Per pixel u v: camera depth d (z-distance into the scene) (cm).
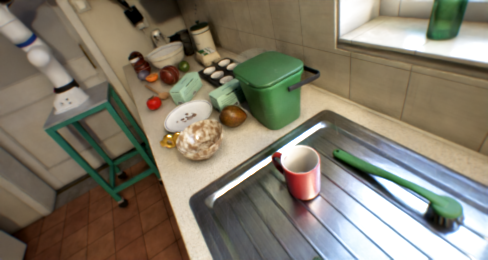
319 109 71.4
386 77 55.4
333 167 54.0
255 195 53.9
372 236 40.7
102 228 170.8
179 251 140.6
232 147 68.6
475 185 41.9
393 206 43.7
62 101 140.6
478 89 41.0
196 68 128.4
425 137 53.1
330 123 64.9
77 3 149.5
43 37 171.5
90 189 210.4
